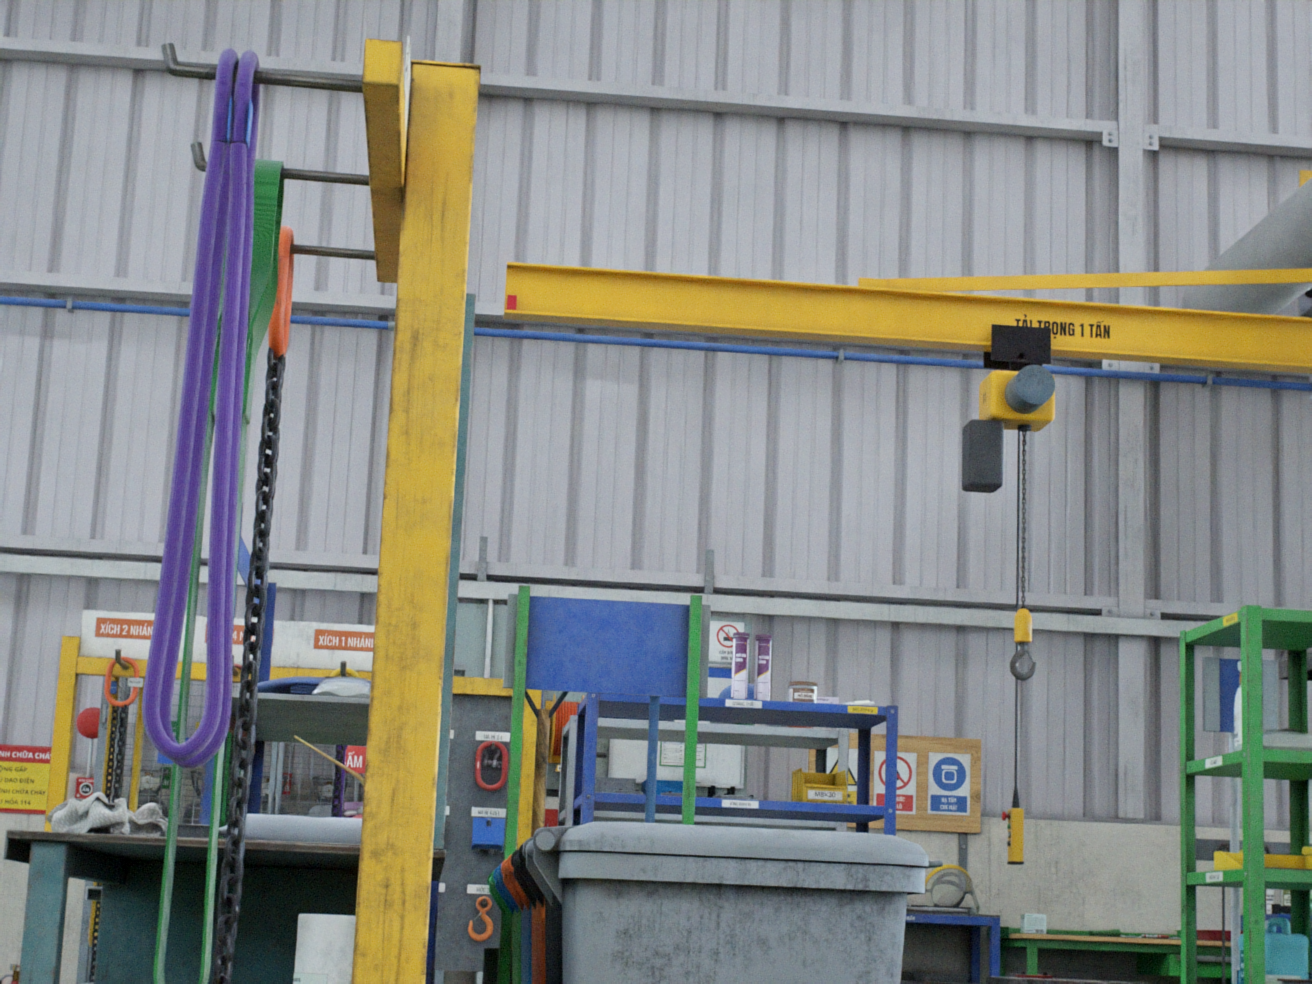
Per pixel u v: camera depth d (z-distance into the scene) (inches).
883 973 121.37
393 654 98.63
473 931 306.07
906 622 436.87
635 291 371.87
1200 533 454.10
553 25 460.95
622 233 453.89
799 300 374.45
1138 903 431.77
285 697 183.36
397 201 104.77
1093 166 468.15
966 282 377.87
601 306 370.79
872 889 120.94
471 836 311.04
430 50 457.23
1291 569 454.59
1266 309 429.16
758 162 459.91
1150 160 469.88
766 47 464.75
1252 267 418.05
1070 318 378.69
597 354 448.52
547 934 150.94
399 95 91.58
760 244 456.40
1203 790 443.98
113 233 443.28
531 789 312.02
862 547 446.43
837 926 121.41
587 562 440.26
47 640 426.84
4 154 444.39
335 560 429.43
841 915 121.52
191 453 87.06
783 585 437.34
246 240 92.72
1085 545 451.87
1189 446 457.42
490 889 210.64
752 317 373.06
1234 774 230.41
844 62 467.14
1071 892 430.87
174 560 86.01
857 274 457.27
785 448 448.73
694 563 442.38
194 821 405.12
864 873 121.06
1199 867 434.33
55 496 432.32
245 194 89.27
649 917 120.49
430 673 98.63
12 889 411.19
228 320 87.95
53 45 443.33
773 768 436.19
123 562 422.70
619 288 371.69
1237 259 424.11
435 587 99.38
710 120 460.44
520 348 447.74
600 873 119.72
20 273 433.91
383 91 91.14
